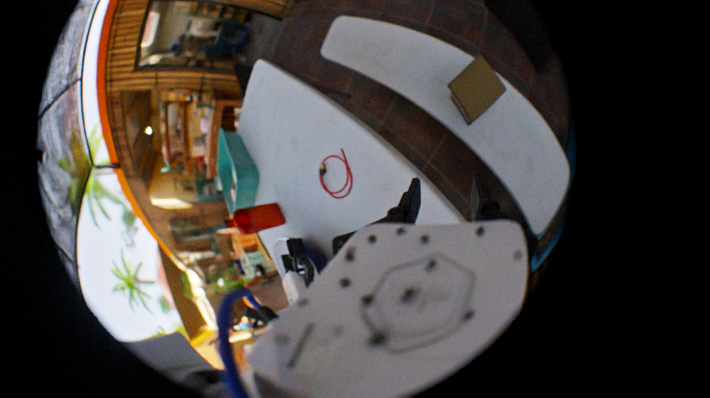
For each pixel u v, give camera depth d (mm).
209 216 3489
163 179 3541
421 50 419
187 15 2399
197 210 3117
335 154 379
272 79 607
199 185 4127
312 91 439
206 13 2507
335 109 377
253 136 747
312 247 386
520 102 141
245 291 64
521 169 150
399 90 517
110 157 1242
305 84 484
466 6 348
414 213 103
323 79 1422
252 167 702
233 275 1936
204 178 4420
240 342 1255
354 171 339
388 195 277
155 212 2376
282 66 1959
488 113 259
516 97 153
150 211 2288
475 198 67
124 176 1551
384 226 73
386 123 997
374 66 587
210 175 2199
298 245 272
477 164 523
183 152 1998
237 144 798
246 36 3369
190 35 2788
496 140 240
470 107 244
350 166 347
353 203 340
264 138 656
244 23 3293
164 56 2370
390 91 954
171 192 3407
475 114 234
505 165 209
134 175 1735
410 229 61
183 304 1862
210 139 1883
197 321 1930
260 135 686
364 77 1100
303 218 475
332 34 743
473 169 543
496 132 239
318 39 1443
